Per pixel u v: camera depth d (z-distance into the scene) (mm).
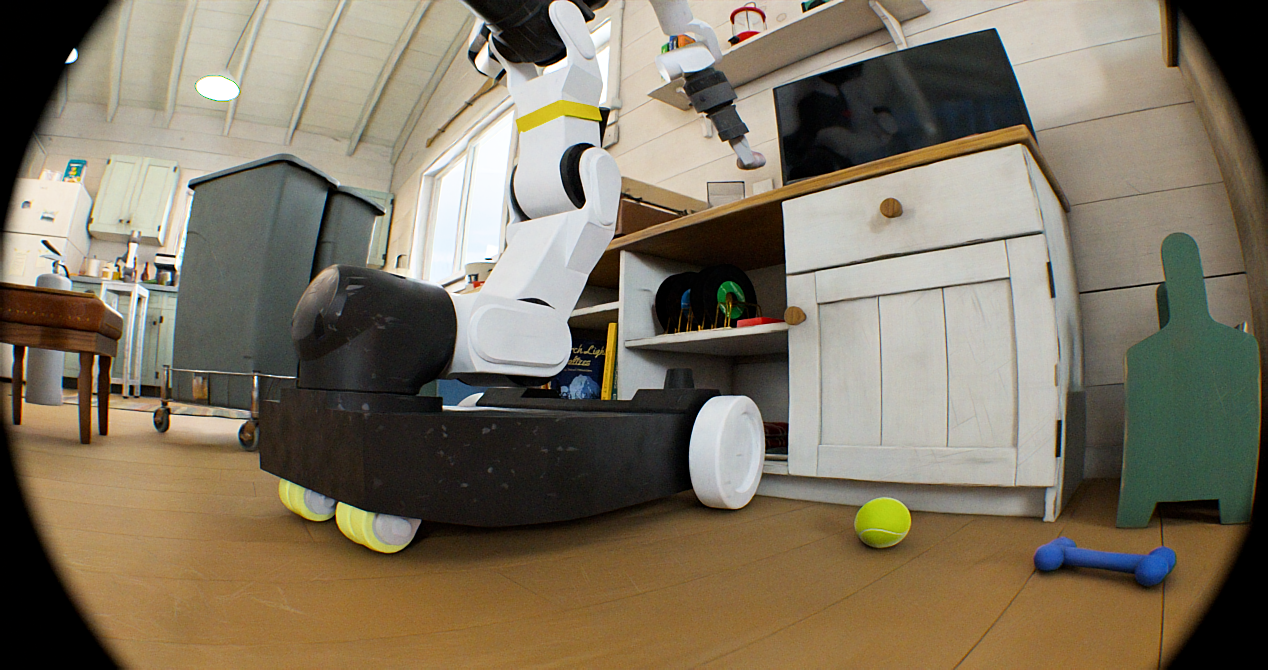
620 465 690
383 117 4587
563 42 917
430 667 279
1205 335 411
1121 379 783
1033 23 904
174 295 3122
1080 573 364
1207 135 616
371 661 271
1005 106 827
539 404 998
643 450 737
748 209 1018
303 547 492
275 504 666
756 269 1524
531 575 499
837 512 794
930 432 717
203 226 1294
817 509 827
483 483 548
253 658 232
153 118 3335
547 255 870
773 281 1476
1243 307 578
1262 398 477
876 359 800
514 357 730
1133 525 450
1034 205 614
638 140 1994
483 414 625
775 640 342
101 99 2892
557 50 934
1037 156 665
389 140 4861
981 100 861
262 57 3472
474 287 2180
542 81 937
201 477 751
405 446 503
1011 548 489
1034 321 610
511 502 564
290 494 587
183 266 1304
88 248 2942
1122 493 472
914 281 754
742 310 1240
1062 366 601
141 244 3332
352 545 532
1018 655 249
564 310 898
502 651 318
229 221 1272
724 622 384
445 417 533
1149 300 746
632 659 317
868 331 815
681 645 341
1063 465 596
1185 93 640
